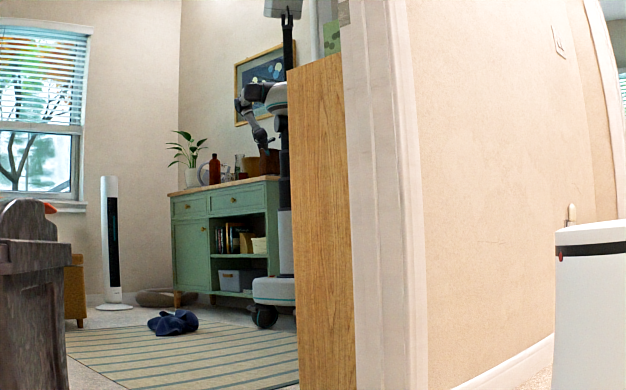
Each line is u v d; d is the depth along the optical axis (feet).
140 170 13.473
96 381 5.106
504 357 4.293
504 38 4.893
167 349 7.043
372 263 3.465
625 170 6.286
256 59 11.970
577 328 2.184
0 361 1.584
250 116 9.748
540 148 5.211
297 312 4.473
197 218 11.415
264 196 9.856
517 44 5.124
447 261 3.724
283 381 5.302
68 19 12.165
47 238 2.520
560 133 5.759
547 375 4.553
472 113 4.195
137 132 13.494
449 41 4.075
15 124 11.145
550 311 5.121
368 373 3.444
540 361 4.790
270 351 6.907
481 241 4.100
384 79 3.485
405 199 3.379
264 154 10.344
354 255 3.623
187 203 11.766
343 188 4.158
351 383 4.020
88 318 10.019
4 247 1.628
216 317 10.495
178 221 11.977
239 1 12.647
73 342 7.195
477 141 4.203
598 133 6.637
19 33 11.516
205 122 13.408
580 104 6.597
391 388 3.346
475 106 4.247
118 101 13.156
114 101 13.074
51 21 11.738
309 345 4.360
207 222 11.138
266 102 9.091
